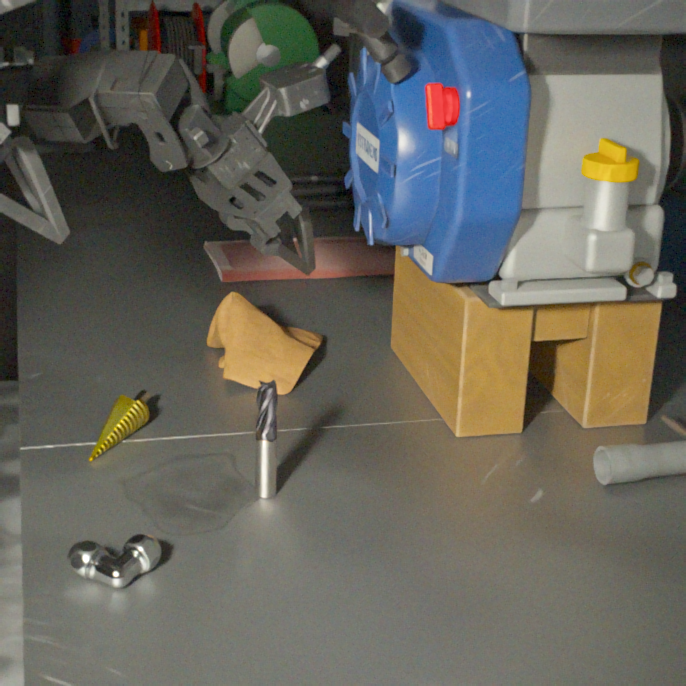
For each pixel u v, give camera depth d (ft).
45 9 15.535
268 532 3.078
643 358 3.645
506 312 3.491
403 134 3.194
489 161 3.122
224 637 2.671
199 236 5.298
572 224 3.314
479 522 3.160
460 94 3.069
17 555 3.941
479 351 3.514
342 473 3.376
